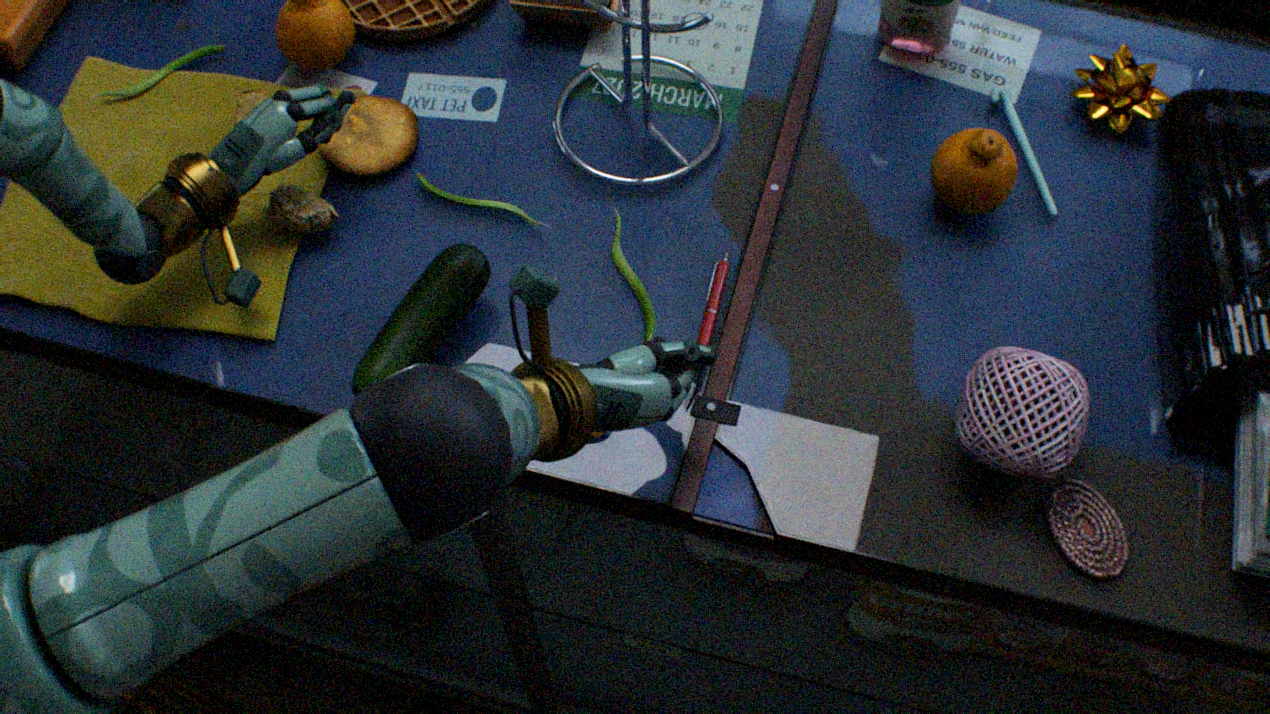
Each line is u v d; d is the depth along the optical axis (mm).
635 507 935
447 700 1779
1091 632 916
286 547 493
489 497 516
